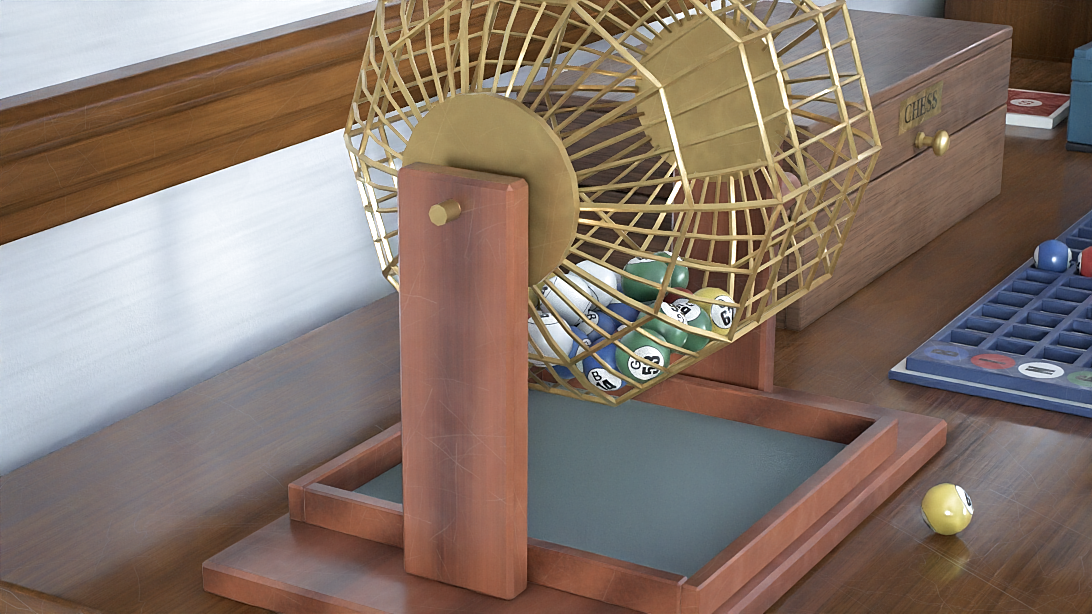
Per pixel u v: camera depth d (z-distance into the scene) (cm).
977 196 135.9
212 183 108.4
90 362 102.4
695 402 97.3
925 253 127.1
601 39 140.8
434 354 77.5
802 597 82.7
